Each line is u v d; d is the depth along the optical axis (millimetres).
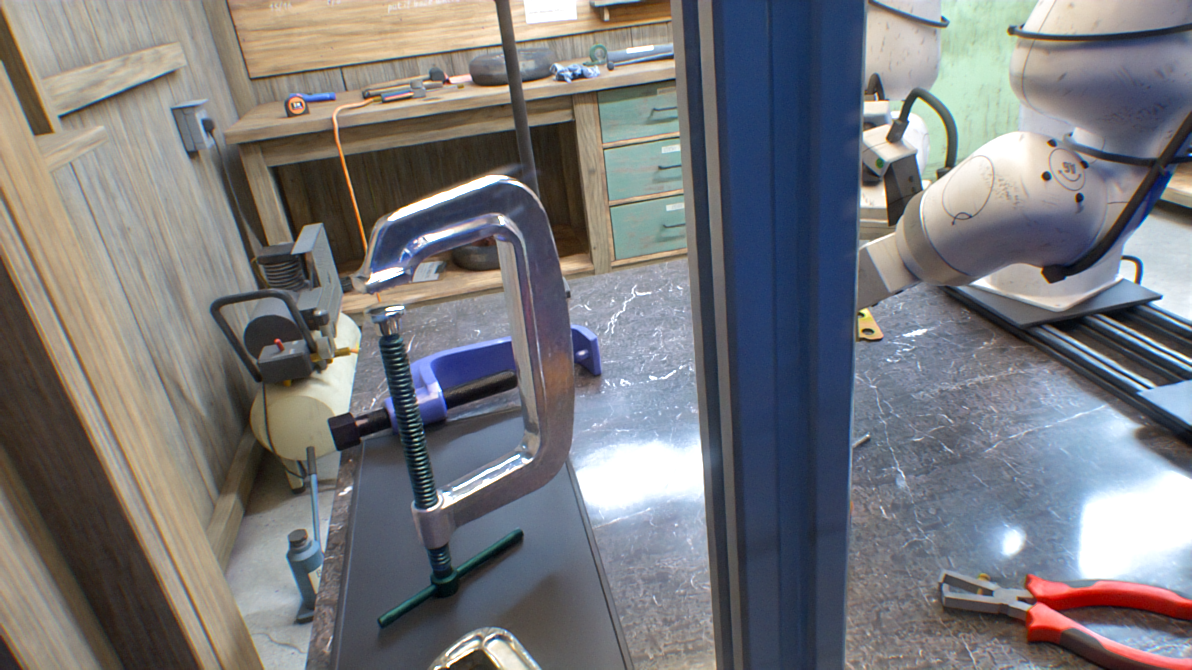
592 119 2873
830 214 107
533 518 693
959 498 658
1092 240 518
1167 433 705
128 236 1908
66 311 535
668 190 3056
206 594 670
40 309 506
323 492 2272
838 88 100
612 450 777
